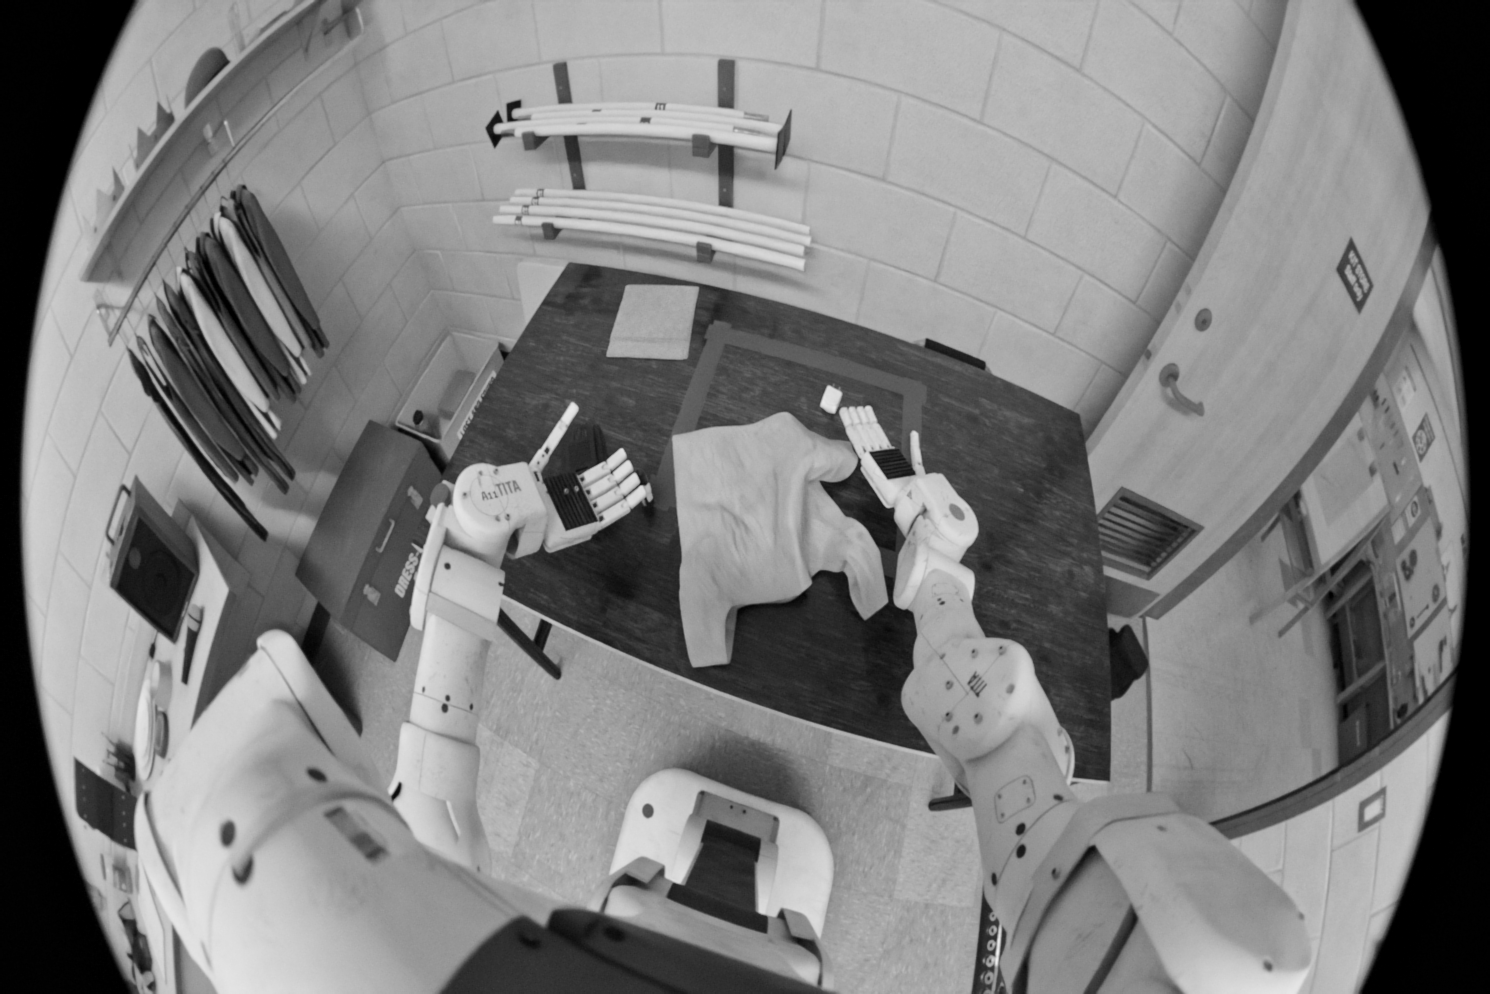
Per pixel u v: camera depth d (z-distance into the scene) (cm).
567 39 88.7
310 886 5.2
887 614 70.0
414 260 159.0
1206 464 84.7
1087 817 17.0
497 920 8.5
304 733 9.8
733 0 76.6
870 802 128.0
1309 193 25.0
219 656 76.3
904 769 132.3
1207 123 47.0
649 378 89.9
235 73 38.0
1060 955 14.4
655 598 70.3
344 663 134.6
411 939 6.0
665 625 68.4
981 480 81.7
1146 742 128.4
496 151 117.6
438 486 68.5
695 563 70.2
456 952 6.5
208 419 54.7
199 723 7.7
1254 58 26.5
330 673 131.7
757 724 138.8
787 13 76.3
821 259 121.1
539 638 126.8
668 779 97.0
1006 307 109.6
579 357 92.4
